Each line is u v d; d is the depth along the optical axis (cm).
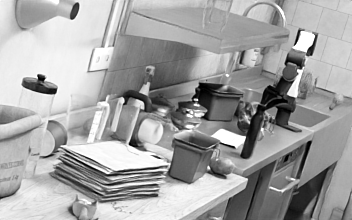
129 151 329.4
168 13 423.2
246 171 387.2
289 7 607.5
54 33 351.8
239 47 408.8
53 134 338.1
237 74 571.6
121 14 398.7
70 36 364.3
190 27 394.7
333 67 599.7
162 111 429.3
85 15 369.7
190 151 350.2
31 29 335.5
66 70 371.1
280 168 465.2
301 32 465.4
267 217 477.2
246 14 528.8
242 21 462.6
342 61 596.9
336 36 596.8
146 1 416.4
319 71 603.7
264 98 454.6
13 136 281.9
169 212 316.6
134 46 421.4
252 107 440.3
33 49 341.7
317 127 500.3
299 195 618.6
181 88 489.8
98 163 310.9
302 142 469.2
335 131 546.8
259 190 447.3
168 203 325.5
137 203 317.5
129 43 415.3
